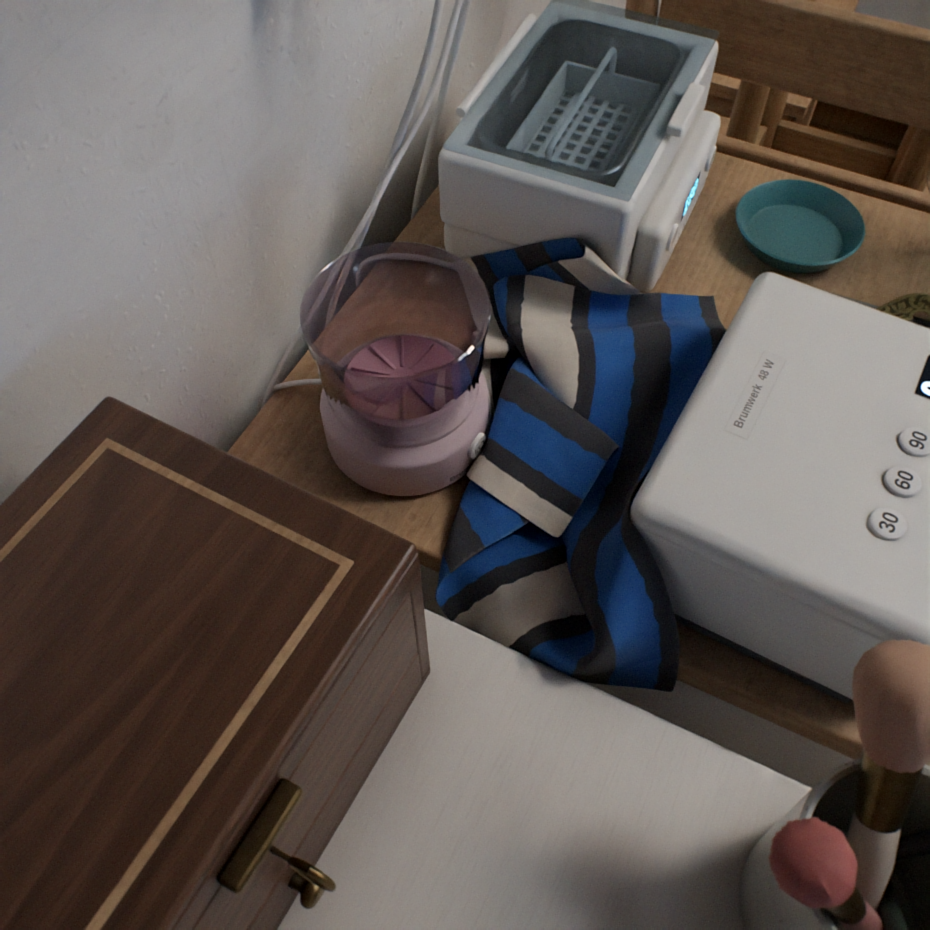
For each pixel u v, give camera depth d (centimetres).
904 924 34.2
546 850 43.0
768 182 67.0
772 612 43.9
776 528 42.8
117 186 44.5
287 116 55.2
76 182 42.0
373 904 41.7
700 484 44.2
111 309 47.3
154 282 49.7
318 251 64.6
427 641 44.7
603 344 55.8
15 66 36.9
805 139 110.0
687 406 47.3
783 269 64.0
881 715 32.0
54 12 37.6
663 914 41.4
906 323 50.0
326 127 59.6
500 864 42.6
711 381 47.8
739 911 41.5
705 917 41.3
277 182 56.8
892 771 33.2
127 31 41.4
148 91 44.0
